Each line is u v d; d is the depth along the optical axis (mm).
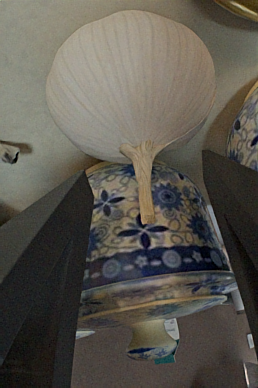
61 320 63
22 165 171
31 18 96
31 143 155
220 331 1412
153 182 153
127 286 121
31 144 155
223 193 63
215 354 1274
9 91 123
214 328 1368
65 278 67
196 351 1146
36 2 91
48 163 173
